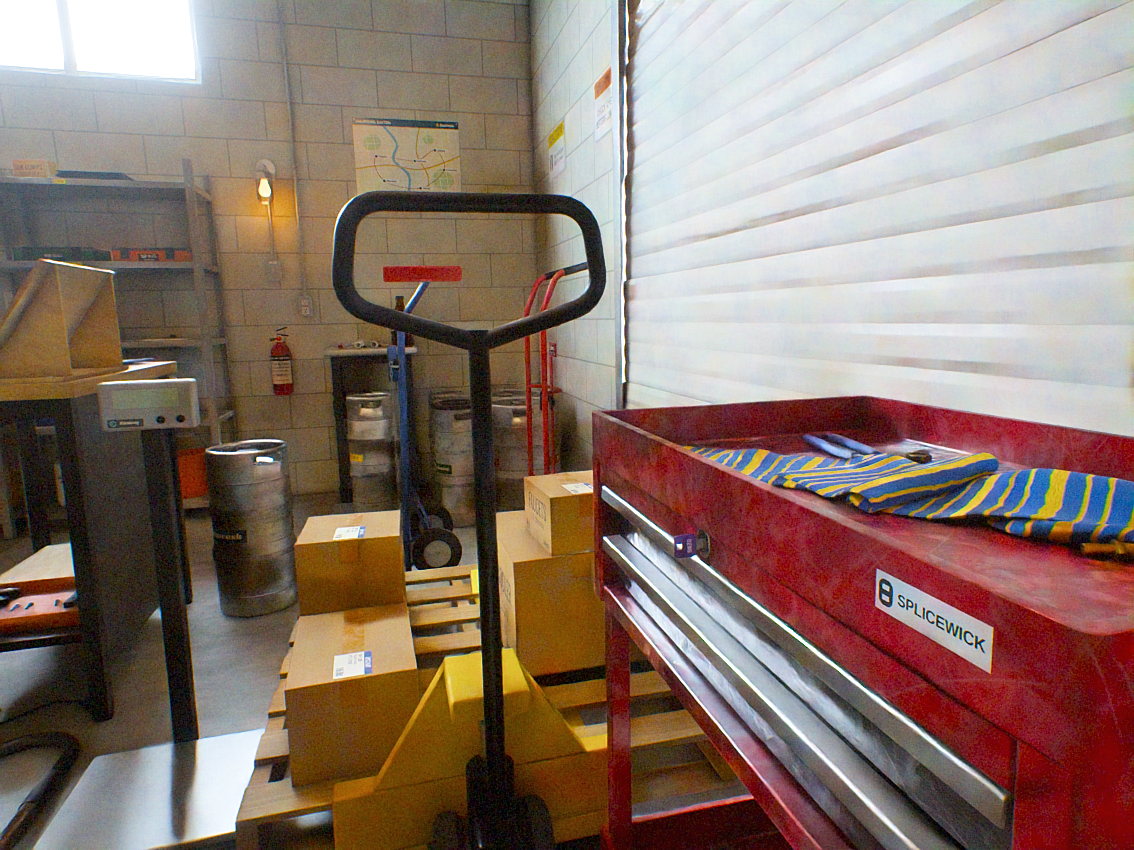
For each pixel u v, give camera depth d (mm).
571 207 1038
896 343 1275
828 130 1453
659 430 1050
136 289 3920
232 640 2357
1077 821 318
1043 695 328
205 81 3867
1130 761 320
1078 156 945
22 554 3312
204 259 3982
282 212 4047
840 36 1410
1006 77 1041
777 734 620
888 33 1268
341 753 1422
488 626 1093
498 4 4184
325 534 1843
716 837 1176
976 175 1105
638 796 1540
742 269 1800
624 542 990
